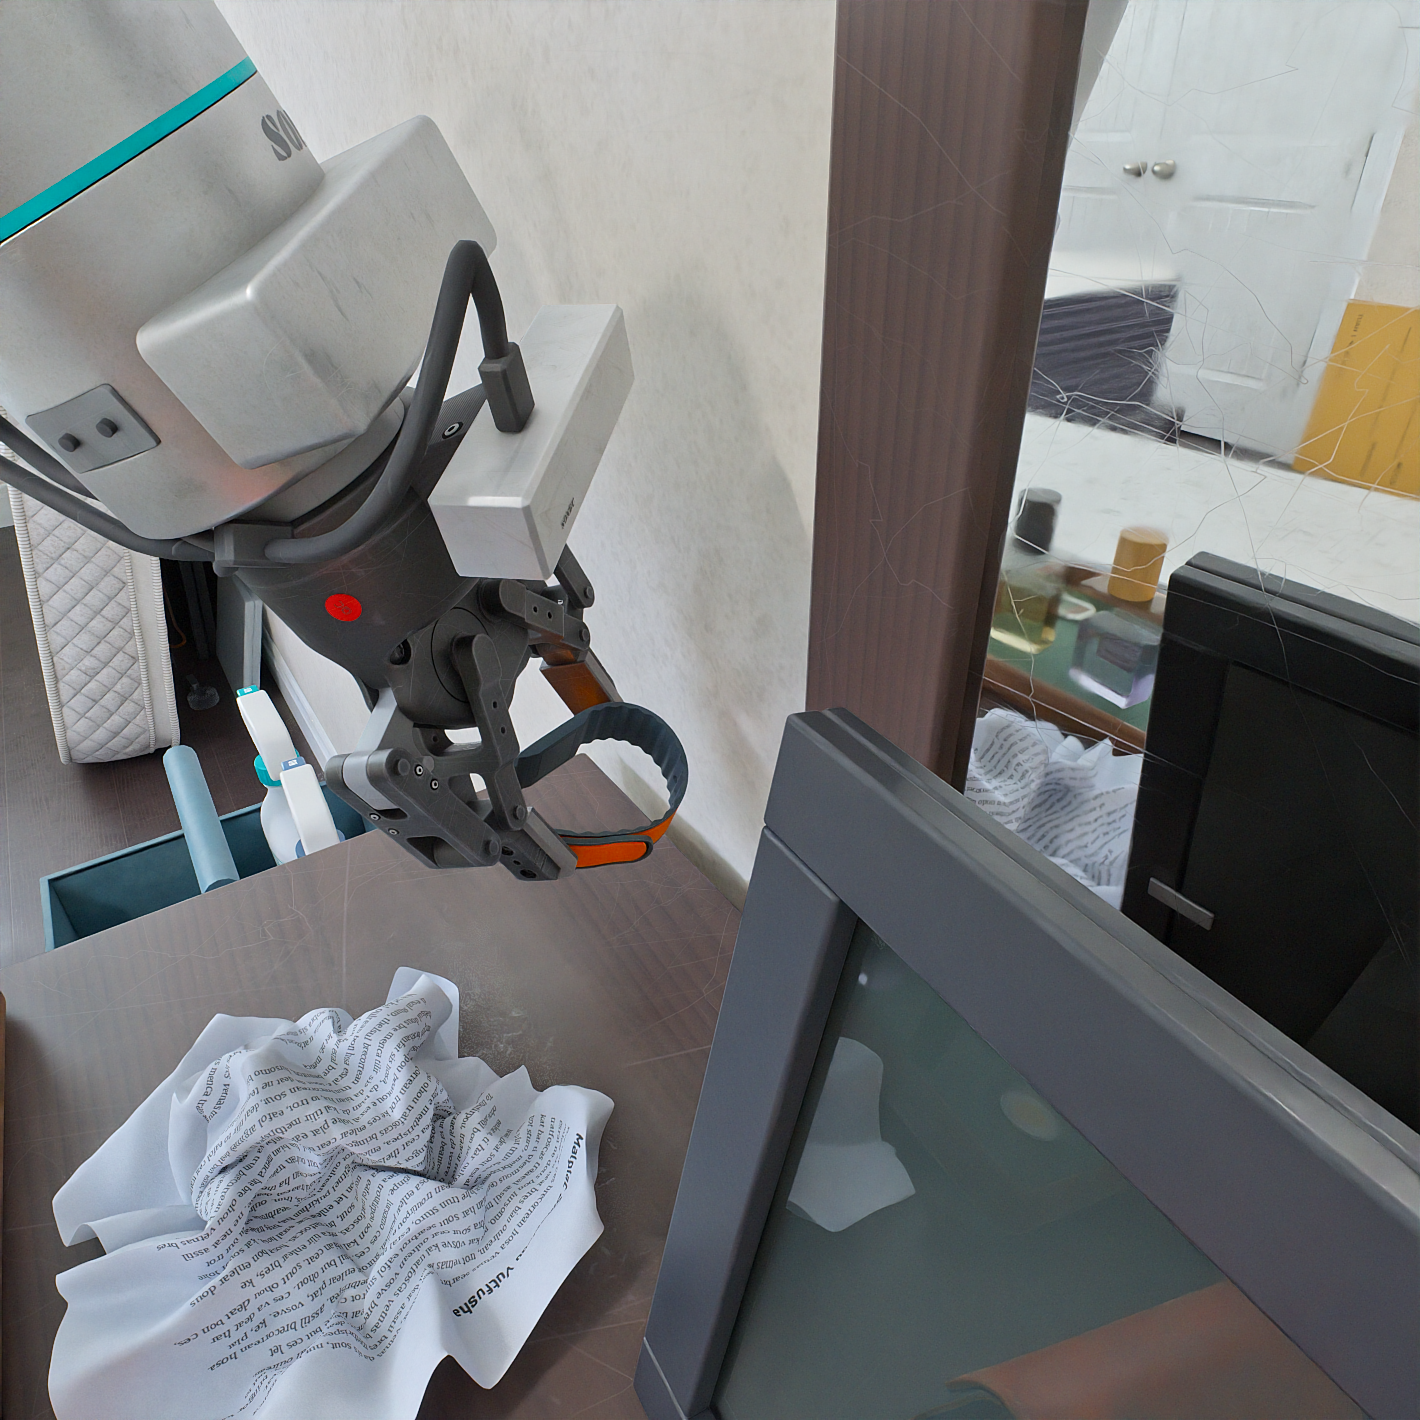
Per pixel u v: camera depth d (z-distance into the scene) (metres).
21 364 0.198
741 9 0.275
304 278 0.190
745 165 0.295
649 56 0.318
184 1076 0.326
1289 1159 0.099
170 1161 0.298
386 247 0.214
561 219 0.405
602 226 0.378
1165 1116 0.111
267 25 0.682
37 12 0.166
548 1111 0.324
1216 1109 0.105
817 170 0.270
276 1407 0.235
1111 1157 0.118
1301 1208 0.098
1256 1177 0.102
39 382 0.201
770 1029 0.182
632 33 0.322
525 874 0.346
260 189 0.203
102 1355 0.243
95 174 0.180
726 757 0.433
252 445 0.207
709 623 0.407
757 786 0.417
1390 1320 0.092
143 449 0.213
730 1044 0.196
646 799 0.530
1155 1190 0.113
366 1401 0.243
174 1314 0.253
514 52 0.394
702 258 0.329
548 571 0.226
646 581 0.445
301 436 0.202
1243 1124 0.103
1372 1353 0.093
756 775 0.414
